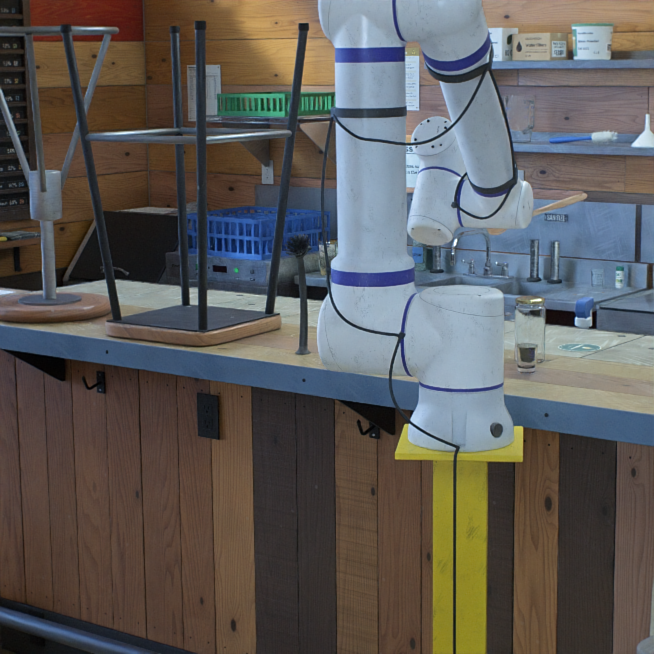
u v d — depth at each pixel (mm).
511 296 6349
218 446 4044
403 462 3695
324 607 3907
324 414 3819
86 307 4143
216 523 4087
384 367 2937
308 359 3573
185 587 4189
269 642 4036
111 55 7889
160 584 4245
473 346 2857
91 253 7662
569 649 3494
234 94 7224
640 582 3363
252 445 3976
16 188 7437
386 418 3660
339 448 3806
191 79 7910
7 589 4632
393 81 2856
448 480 2932
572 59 6614
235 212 7543
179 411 4109
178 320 3890
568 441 3420
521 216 3219
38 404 4436
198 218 3671
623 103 6517
